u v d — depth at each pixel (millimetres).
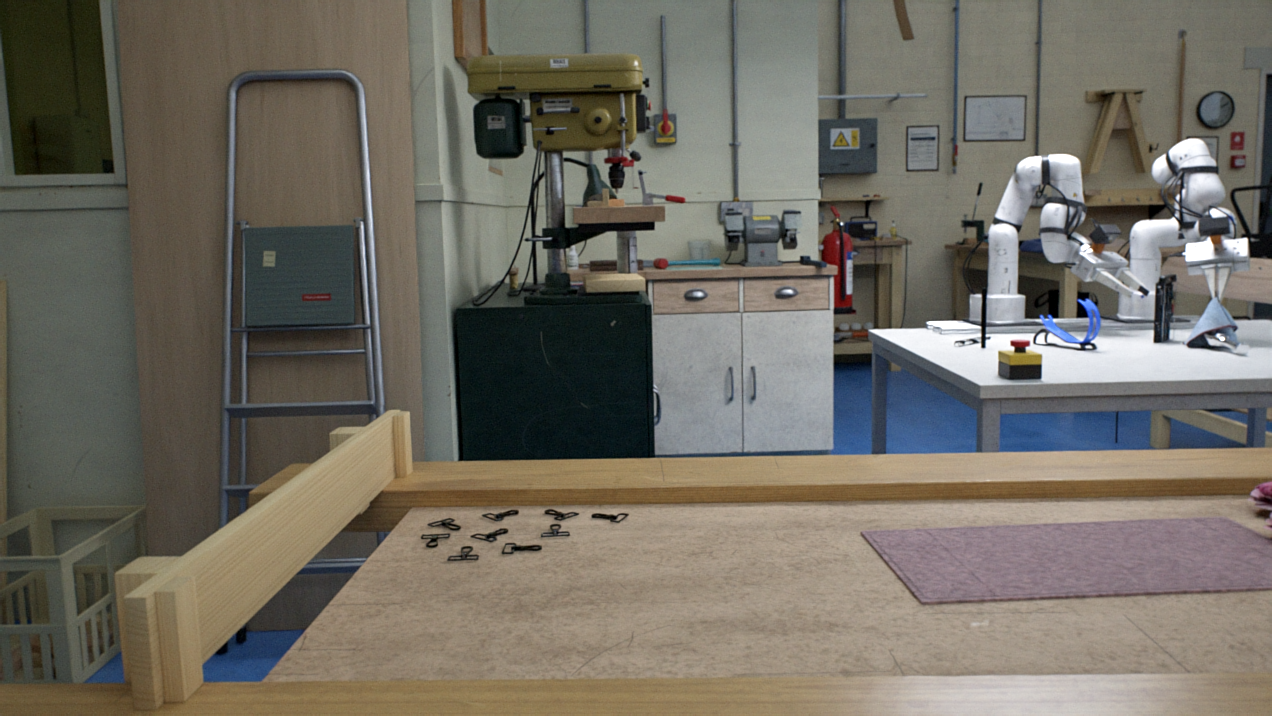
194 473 2712
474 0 3526
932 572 1327
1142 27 7103
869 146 7017
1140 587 1258
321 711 935
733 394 4235
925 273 7271
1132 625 1154
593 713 919
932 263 7264
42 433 2804
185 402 2700
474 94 2884
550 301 2906
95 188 2725
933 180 7189
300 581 2738
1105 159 7211
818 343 4261
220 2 2642
